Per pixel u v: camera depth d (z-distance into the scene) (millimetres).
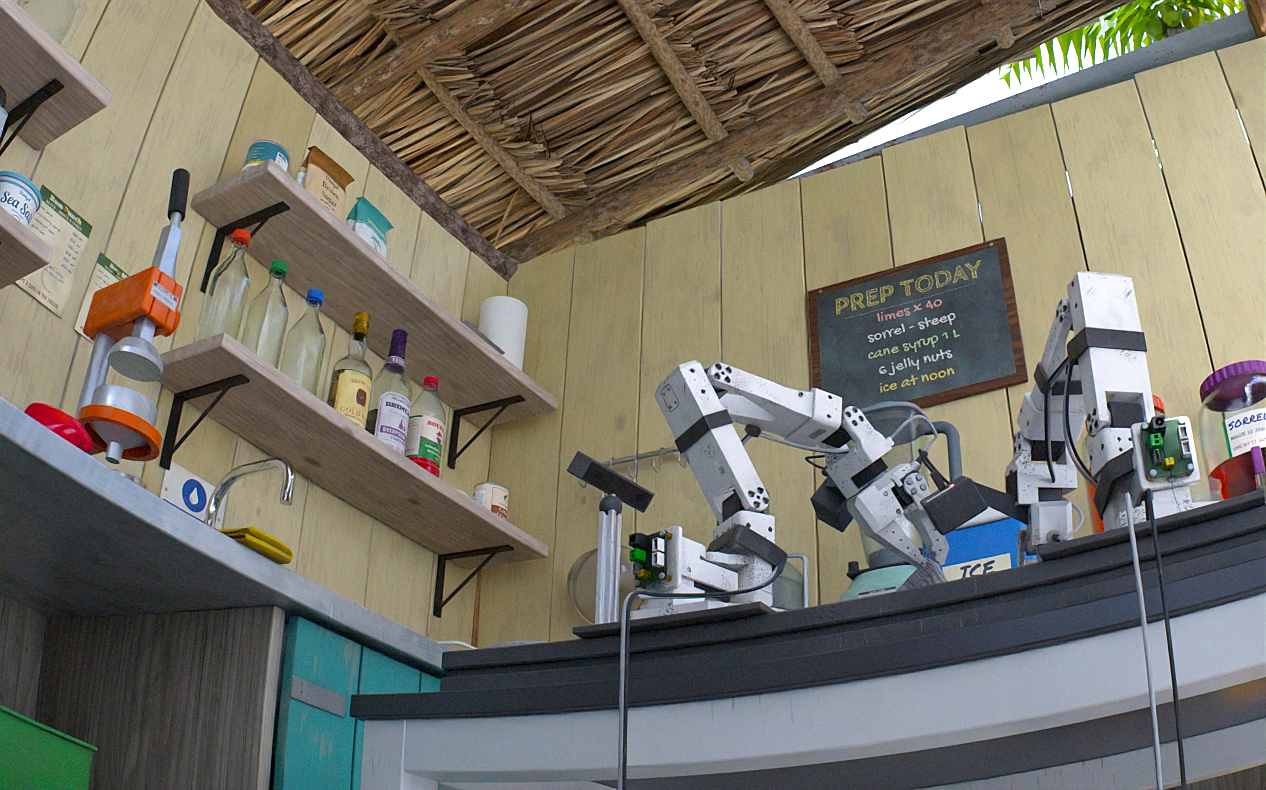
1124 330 907
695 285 2722
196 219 2041
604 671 851
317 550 2096
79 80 1565
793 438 1076
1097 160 2404
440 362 2469
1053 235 2360
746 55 2932
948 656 731
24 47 1497
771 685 775
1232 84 2340
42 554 1169
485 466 2699
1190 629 672
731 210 2799
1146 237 2251
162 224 1952
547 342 2838
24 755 856
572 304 2865
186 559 1119
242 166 2199
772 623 815
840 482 1086
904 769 1074
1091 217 2337
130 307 1462
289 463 1732
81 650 1337
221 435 1953
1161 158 2334
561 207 3128
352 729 1235
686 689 800
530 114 2889
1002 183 2490
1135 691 667
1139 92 2451
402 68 2584
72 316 1696
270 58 2342
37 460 937
